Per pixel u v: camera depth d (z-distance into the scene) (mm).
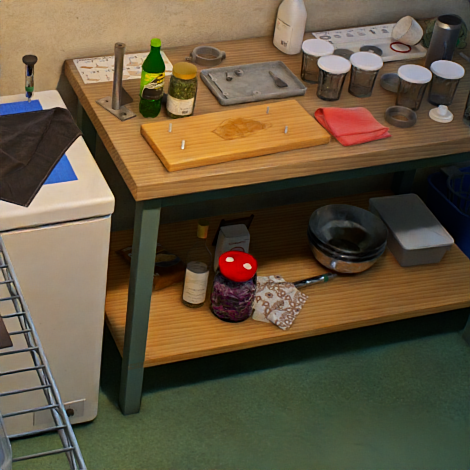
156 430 3028
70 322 2756
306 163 2652
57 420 968
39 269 2623
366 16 3277
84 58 3071
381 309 3154
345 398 3144
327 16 3237
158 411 3088
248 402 3124
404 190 3627
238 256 3051
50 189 2577
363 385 3189
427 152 2744
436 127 2792
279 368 3242
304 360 3273
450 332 3389
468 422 3075
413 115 2814
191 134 2690
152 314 3117
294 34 3070
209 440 3001
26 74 2856
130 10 3038
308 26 3239
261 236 3437
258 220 3508
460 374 3235
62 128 2806
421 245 3257
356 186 3684
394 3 3278
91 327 2787
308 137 2688
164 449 2971
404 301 3186
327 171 2687
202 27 3138
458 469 2932
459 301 3191
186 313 3124
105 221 2593
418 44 3145
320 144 2705
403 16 3316
